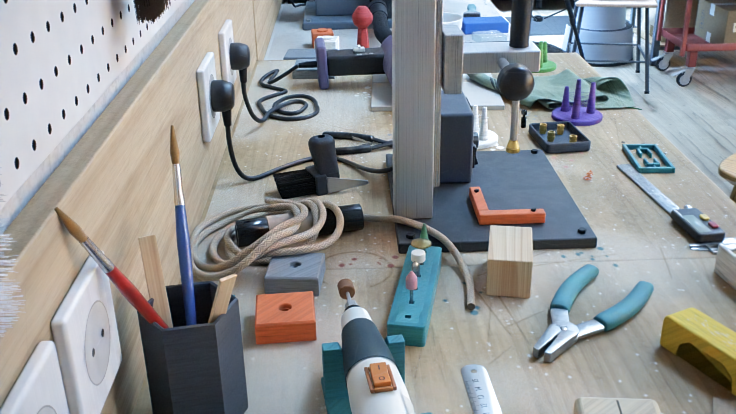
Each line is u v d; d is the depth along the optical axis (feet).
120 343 1.902
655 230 2.840
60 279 1.522
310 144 3.106
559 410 1.980
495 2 21.438
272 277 2.461
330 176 3.149
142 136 2.162
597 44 15.113
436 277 2.472
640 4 13.497
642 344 2.223
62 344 1.474
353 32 6.216
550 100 4.100
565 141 3.618
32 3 1.425
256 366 2.163
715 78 14.814
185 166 2.721
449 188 3.099
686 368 2.123
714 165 11.094
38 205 1.525
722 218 2.916
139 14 1.907
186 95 2.773
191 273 1.929
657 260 2.646
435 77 2.703
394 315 2.255
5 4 1.311
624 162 3.409
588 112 3.916
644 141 3.628
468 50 2.644
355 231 2.872
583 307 2.398
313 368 2.150
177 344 1.779
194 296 1.932
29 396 1.286
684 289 2.480
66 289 1.553
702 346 2.078
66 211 1.565
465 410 1.986
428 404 2.009
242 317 2.380
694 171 3.309
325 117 4.003
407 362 2.167
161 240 2.344
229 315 1.841
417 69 2.643
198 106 2.992
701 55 16.273
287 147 3.637
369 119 3.964
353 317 2.020
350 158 3.504
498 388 2.061
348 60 4.358
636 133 3.723
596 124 3.843
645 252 2.696
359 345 1.883
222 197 3.157
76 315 1.516
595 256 2.677
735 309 2.374
